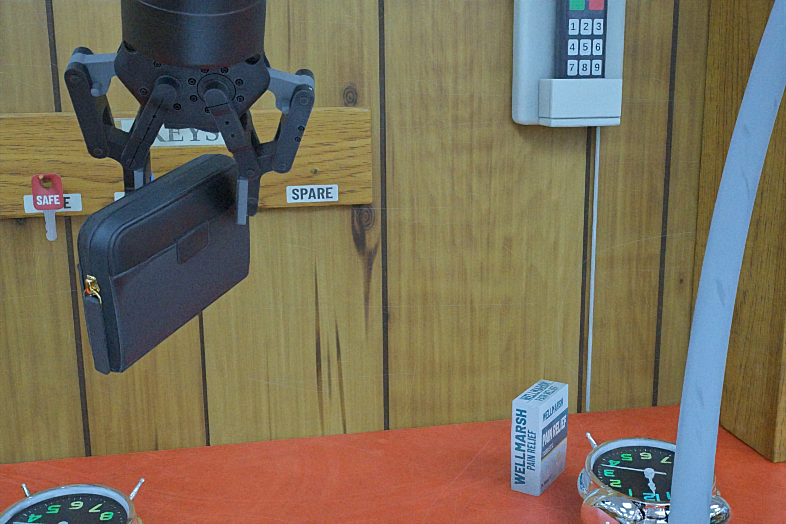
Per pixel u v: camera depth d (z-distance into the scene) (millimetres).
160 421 912
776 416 857
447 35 889
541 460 801
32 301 863
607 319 988
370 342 939
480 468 864
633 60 932
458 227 932
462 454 896
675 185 970
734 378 924
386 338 941
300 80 510
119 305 505
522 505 791
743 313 902
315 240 905
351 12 866
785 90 817
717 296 153
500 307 960
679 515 140
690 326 1010
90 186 834
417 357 953
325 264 912
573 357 989
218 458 892
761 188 861
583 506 719
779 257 839
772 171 843
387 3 871
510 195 936
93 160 830
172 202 524
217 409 921
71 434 897
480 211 933
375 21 872
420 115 900
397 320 940
